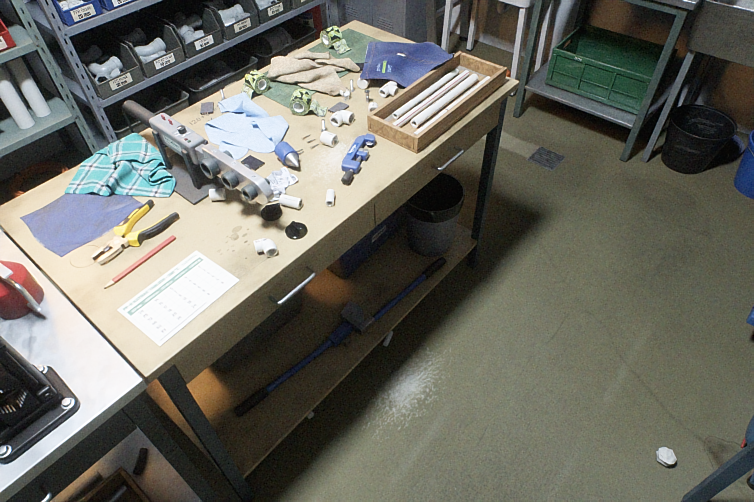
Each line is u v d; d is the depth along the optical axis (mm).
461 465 1661
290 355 1750
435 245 1971
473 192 2522
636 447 1685
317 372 1705
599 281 2140
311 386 1672
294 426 1592
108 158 1375
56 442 869
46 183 1319
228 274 1101
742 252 2225
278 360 1738
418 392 1832
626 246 2264
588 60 2556
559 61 2663
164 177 1290
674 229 2325
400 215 2051
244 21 2639
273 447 1550
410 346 1958
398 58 1630
